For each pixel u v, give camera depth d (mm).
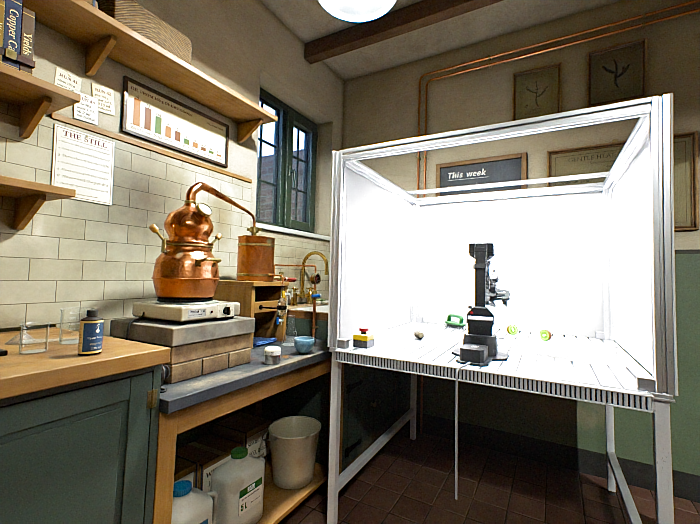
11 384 687
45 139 1245
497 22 2290
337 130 2914
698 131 1910
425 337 1813
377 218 1953
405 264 2337
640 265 1348
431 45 2522
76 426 809
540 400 2185
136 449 921
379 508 1695
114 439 877
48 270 1249
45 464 763
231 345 1303
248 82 2069
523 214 2158
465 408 2391
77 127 1326
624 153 1415
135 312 1270
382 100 2816
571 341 1817
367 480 1919
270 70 2229
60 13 1186
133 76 1509
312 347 1547
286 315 1843
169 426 997
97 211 1380
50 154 1256
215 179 1853
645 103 1060
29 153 1208
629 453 1973
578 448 2082
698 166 1901
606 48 2105
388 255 2088
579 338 1920
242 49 2031
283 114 2554
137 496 924
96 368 809
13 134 1174
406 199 2311
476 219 2285
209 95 1685
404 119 2717
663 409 1008
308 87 2572
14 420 718
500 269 2202
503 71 2392
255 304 1652
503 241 2202
